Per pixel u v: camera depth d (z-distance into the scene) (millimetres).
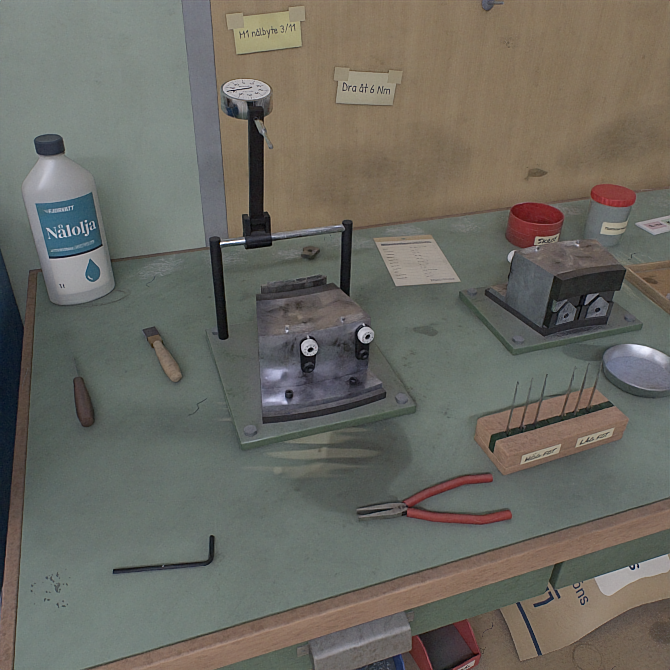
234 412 755
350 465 707
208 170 1049
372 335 755
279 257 1086
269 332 728
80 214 891
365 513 652
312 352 733
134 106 963
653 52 1200
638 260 1105
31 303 956
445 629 1290
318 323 745
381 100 1078
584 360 872
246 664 635
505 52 1105
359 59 1032
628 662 1263
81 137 962
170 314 940
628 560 780
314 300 785
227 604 571
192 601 572
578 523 651
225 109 722
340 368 777
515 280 914
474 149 1190
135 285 1003
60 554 608
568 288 852
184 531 633
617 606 1312
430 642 1269
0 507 742
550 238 1112
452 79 1101
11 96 904
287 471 699
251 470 699
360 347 769
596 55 1165
